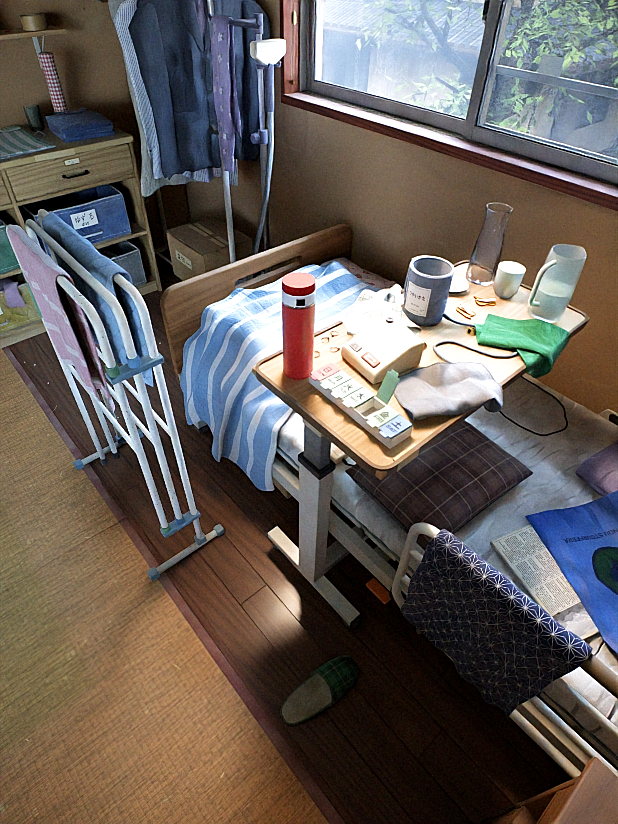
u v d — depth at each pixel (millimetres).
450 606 981
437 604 1021
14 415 2030
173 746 1212
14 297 2240
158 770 1175
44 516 1683
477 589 879
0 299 2227
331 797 1143
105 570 1546
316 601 1489
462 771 1184
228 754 1202
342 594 1506
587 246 1417
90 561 1567
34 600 1470
